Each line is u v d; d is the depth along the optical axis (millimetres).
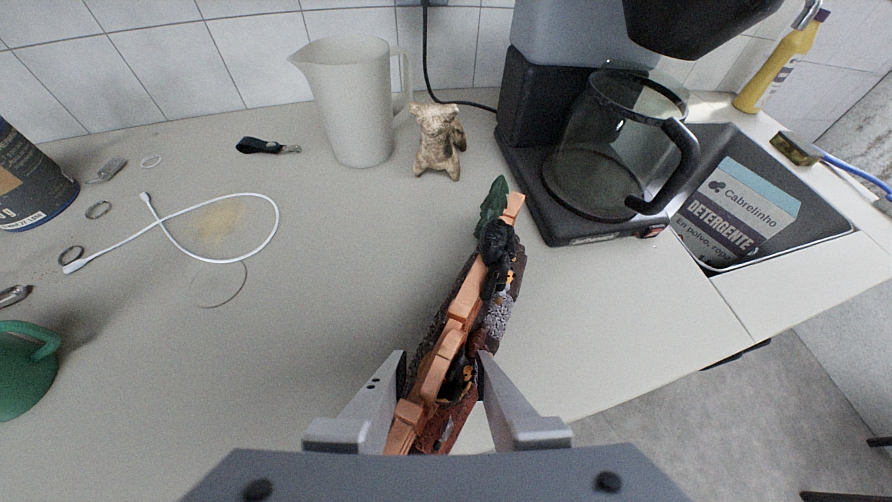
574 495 63
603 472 68
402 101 534
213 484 59
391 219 361
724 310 321
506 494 64
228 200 360
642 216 359
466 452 225
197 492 56
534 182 378
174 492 186
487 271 208
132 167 387
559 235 333
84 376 222
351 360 260
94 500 174
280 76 468
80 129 418
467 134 482
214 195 364
